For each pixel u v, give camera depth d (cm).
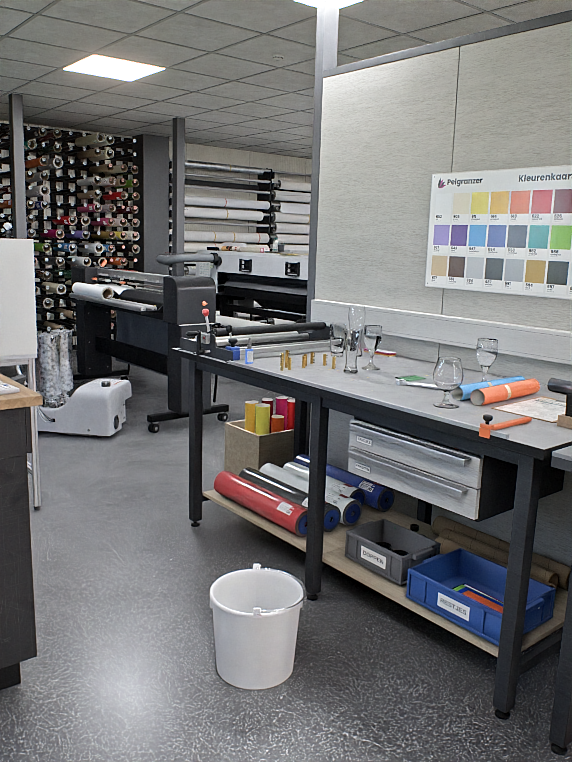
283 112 682.8
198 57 482.5
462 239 298.2
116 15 395.2
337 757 193.6
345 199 352.3
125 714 208.5
